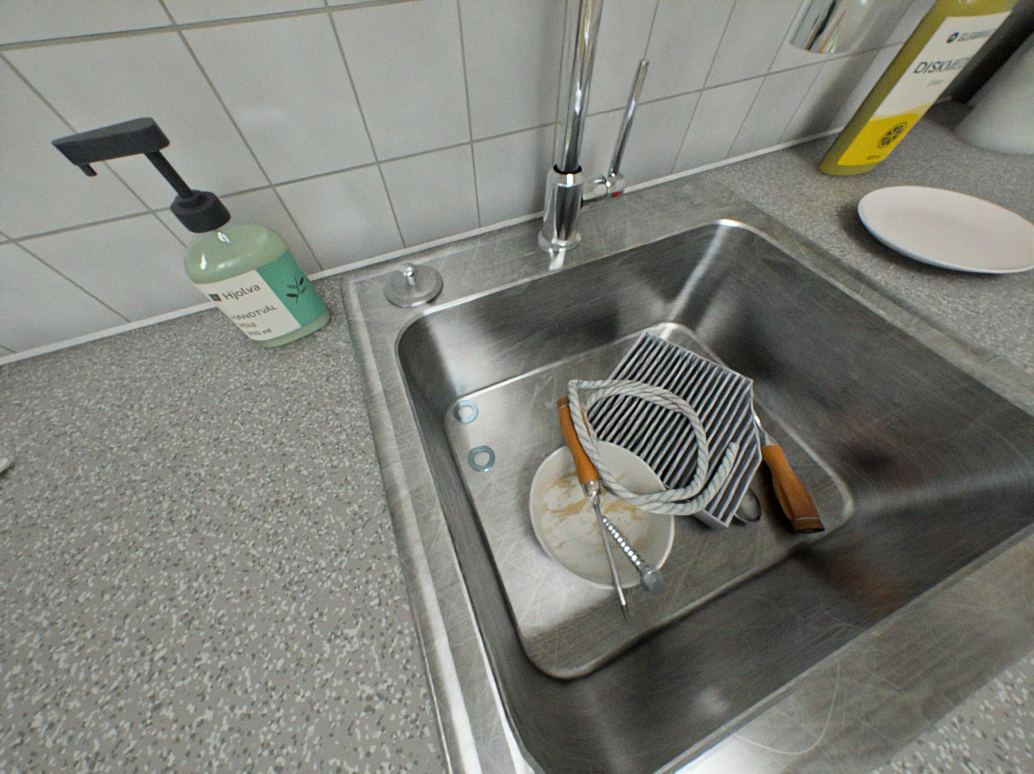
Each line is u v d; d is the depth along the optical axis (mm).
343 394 300
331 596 215
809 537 375
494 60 300
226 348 334
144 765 177
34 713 190
